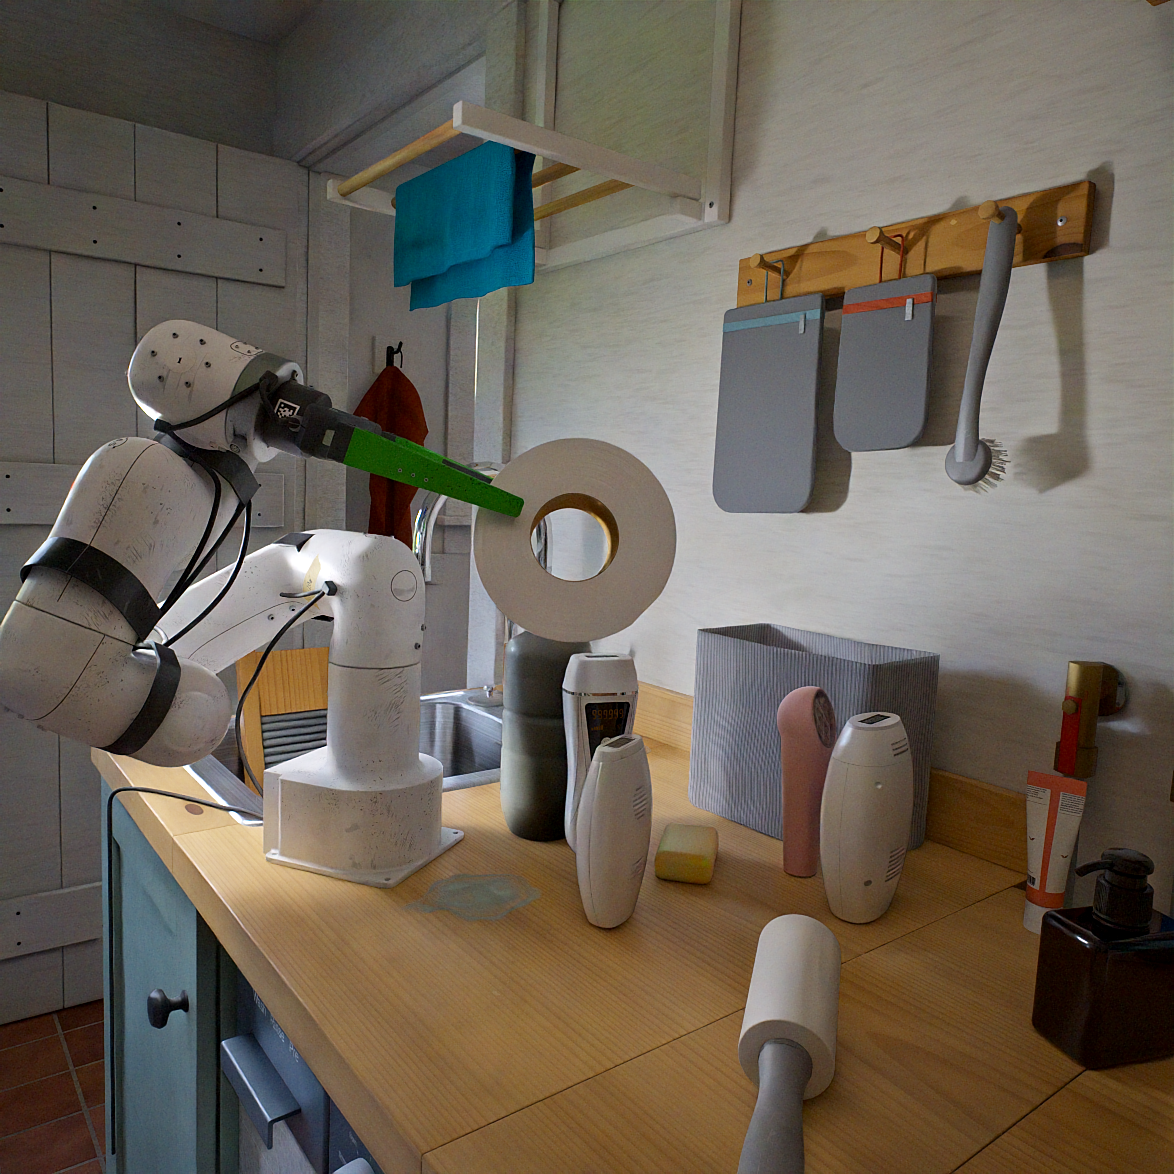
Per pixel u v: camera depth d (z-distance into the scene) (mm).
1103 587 789
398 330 2588
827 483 1014
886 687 817
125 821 1050
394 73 1753
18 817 2009
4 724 1973
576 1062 534
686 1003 601
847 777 701
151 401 641
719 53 1092
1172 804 752
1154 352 752
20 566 1957
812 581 1035
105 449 620
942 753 914
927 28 903
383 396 2504
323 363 2316
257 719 1200
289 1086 728
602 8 1295
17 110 1864
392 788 767
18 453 1932
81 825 2084
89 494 609
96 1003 2147
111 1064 994
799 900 761
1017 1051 564
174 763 658
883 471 958
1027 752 846
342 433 607
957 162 882
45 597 594
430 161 2537
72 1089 1848
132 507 611
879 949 684
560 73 1377
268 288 2188
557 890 760
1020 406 841
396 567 767
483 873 786
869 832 696
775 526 1075
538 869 800
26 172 1884
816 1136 481
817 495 1026
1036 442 831
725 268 1125
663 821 929
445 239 1100
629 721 806
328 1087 551
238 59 2254
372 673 770
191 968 836
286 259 2204
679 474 1201
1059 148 807
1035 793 726
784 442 1010
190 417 643
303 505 2326
